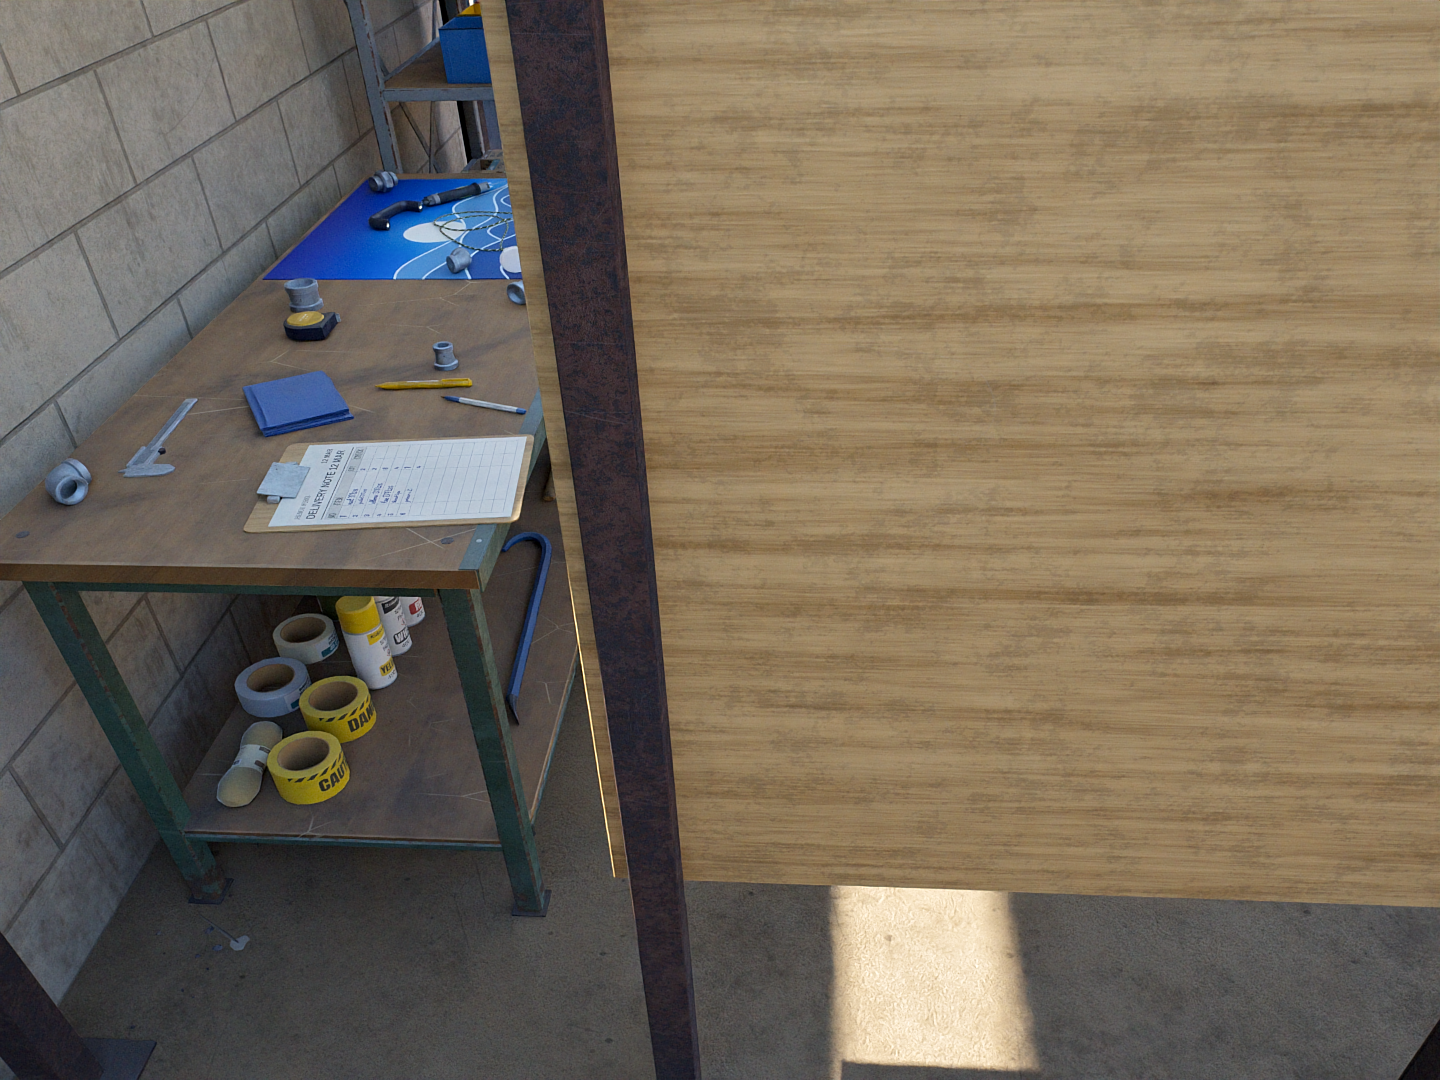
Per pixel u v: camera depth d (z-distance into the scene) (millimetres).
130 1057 1690
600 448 881
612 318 811
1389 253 783
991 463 912
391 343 1909
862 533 965
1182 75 720
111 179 1870
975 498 935
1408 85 714
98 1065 1659
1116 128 743
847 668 1066
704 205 795
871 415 892
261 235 2380
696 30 723
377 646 2018
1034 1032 1684
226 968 1819
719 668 1078
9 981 1469
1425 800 1126
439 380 1764
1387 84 715
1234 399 861
